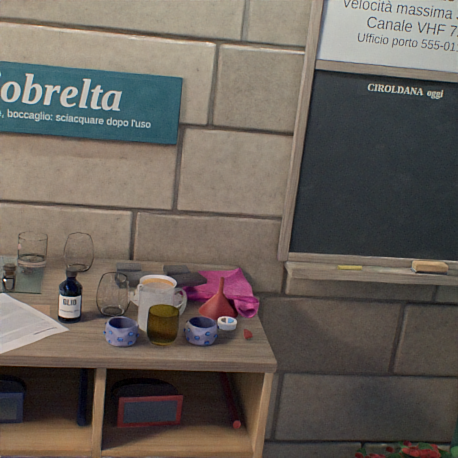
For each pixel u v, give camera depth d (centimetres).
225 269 245.5
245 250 249.9
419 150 244.4
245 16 226.7
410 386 276.1
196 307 215.8
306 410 273.2
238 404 221.5
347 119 237.8
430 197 250.3
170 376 232.3
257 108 234.9
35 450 191.2
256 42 229.2
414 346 270.0
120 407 202.5
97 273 231.1
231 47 228.0
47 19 218.3
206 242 247.1
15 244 238.4
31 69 219.9
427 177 247.8
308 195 244.1
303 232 248.0
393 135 241.5
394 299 264.6
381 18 229.6
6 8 215.9
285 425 274.1
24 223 236.6
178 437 202.8
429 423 282.5
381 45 232.3
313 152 239.7
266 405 196.3
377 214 249.6
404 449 245.6
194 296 220.4
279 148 240.5
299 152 238.0
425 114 240.8
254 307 214.8
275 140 239.4
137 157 235.0
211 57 227.9
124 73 223.9
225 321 205.1
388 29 231.0
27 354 180.7
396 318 266.3
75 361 182.6
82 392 214.2
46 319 197.8
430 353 271.9
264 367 190.3
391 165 244.7
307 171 241.5
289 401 271.0
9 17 217.0
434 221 253.3
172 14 222.7
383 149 242.6
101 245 242.4
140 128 229.7
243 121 235.6
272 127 237.5
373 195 247.2
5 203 234.8
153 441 199.9
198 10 223.3
